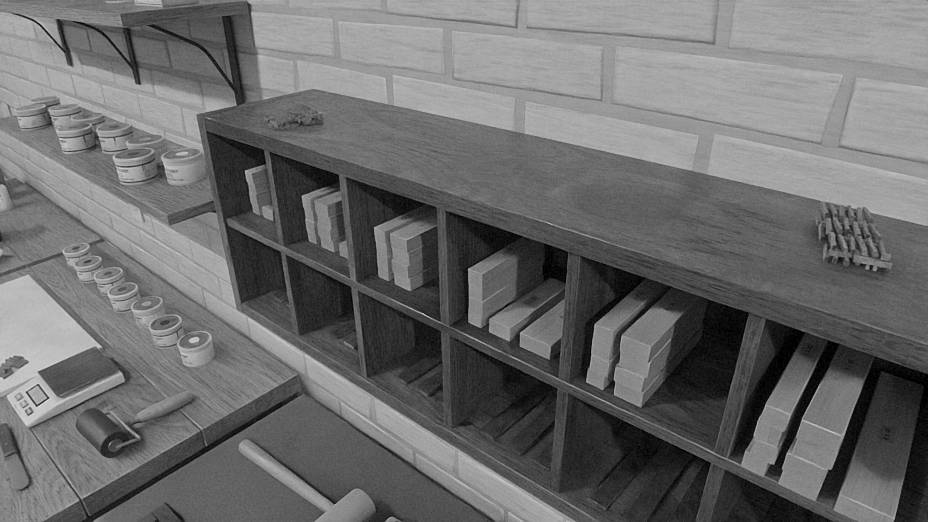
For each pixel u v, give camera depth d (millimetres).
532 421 670
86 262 1609
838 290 378
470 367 660
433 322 618
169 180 1064
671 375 533
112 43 1249
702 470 604
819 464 395
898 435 440
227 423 1161
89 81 1525
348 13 814
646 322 493
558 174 568
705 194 523
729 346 570
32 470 1022
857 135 477
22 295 1527
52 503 960
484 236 606
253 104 827
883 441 435
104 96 1486
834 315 354
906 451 425
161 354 1324
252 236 810
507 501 979
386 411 1127
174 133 1300
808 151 509
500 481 972
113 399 1191
